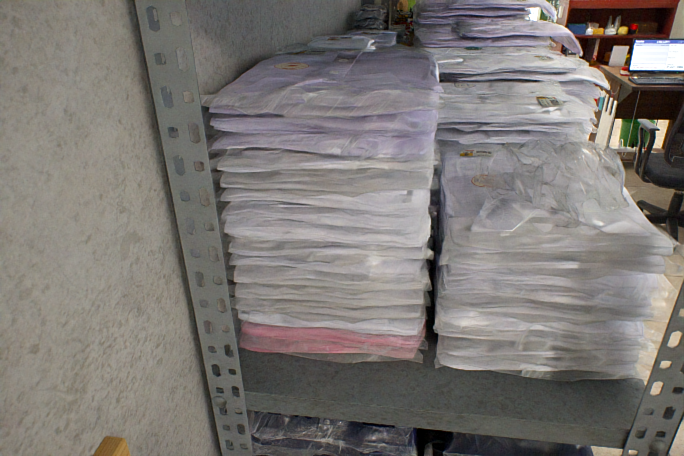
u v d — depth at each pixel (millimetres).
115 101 388
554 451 671
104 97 374
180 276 514
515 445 675
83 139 353
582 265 515
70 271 346
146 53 404
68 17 332
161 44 399
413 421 555
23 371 308
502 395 559
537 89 897
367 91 485
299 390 571
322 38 952
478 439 682
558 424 527
